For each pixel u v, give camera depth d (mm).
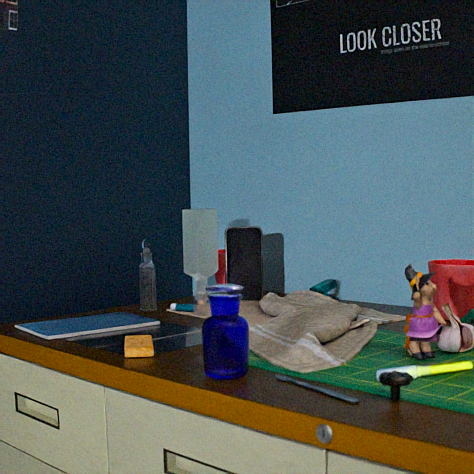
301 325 1165
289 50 1616
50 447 1147
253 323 1285
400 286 1459
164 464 945
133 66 1733
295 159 1627
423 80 1389
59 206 1611
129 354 1047
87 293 1669
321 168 1579
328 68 1545
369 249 1506
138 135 1752
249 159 1722
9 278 1532
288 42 1616
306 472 779
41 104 1569
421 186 1412
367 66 1476
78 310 1653
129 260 1747
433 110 1382
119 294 1730
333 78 1538
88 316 1354
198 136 1837
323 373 932
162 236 1813
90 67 1651
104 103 1681
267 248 1701
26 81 1541
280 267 1677
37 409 1200
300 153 1616
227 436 860
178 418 920
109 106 1691
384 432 705
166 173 1815
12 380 1218
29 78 1545
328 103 1551
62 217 1617
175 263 1844
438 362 967
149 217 1784
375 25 1456
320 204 1587
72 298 1642
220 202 1798
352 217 1531
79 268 1652
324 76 1554
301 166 1616
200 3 1804
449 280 1257
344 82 1519
